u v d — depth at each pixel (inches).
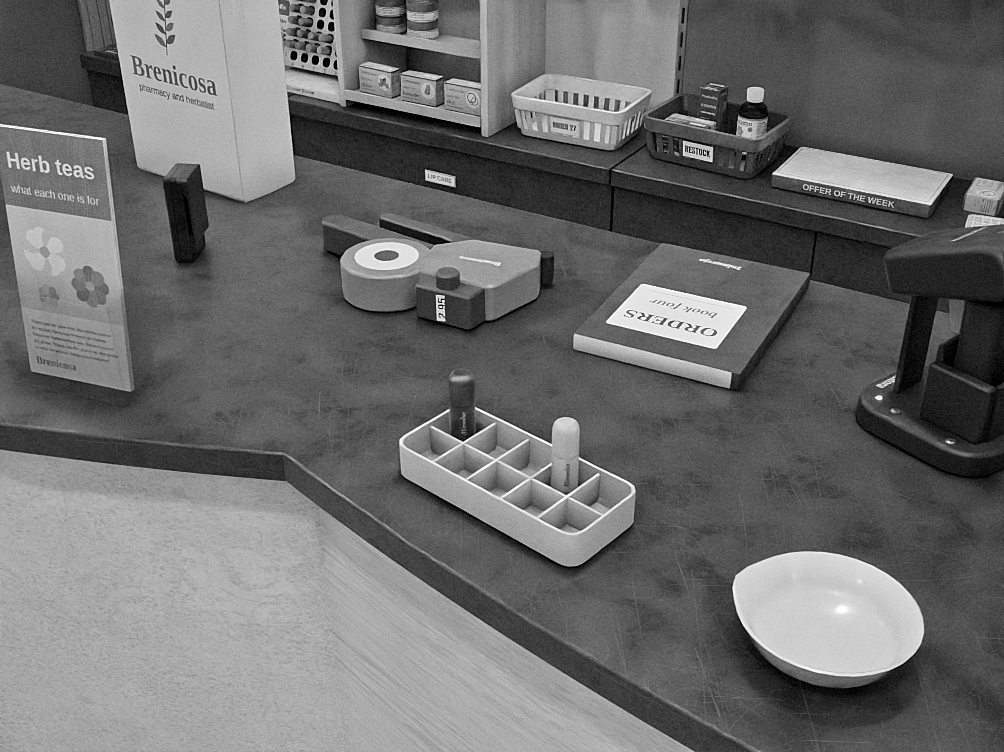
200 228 47.53
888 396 37.25
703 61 99.68
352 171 55.79
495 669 34.57
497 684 34.81
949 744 26.61
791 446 36.50
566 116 97.91
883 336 42.22
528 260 44.19
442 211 51.79
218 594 41.66
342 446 36.67
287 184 54.50
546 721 33.78
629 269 46.87
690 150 94.10
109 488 40.10
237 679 43.72
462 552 32.35
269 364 40.88
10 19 125.62
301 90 110.75
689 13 98.46
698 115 96.87
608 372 40.27
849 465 35.64
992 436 34.97
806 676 27.31
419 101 104.75
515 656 33.58
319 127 110.28
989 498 34.22
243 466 36.87
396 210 51.92
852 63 93.19
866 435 36.97
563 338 42.26
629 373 40.21
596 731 32.33
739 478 35.12
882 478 35.07
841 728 27.02
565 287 45.60
